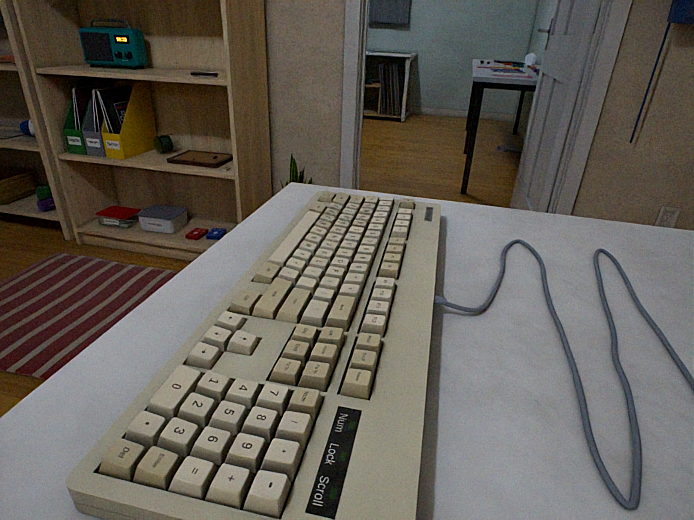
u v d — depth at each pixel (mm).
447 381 304
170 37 1868
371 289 374
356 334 317
